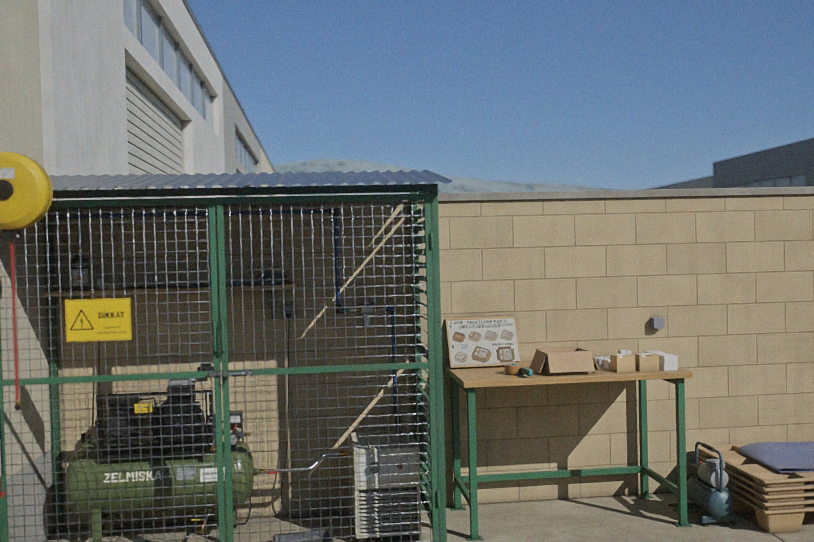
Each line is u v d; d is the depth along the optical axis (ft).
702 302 16.824
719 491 14.679
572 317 16.525
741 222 16.887
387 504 13.151
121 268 15.532
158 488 14.144
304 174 15.278
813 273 17.082
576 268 16.516
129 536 15.002
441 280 16.216
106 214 15.262
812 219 17.058
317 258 15.938
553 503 16.300
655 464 16.774
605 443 16.648
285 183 12.829
